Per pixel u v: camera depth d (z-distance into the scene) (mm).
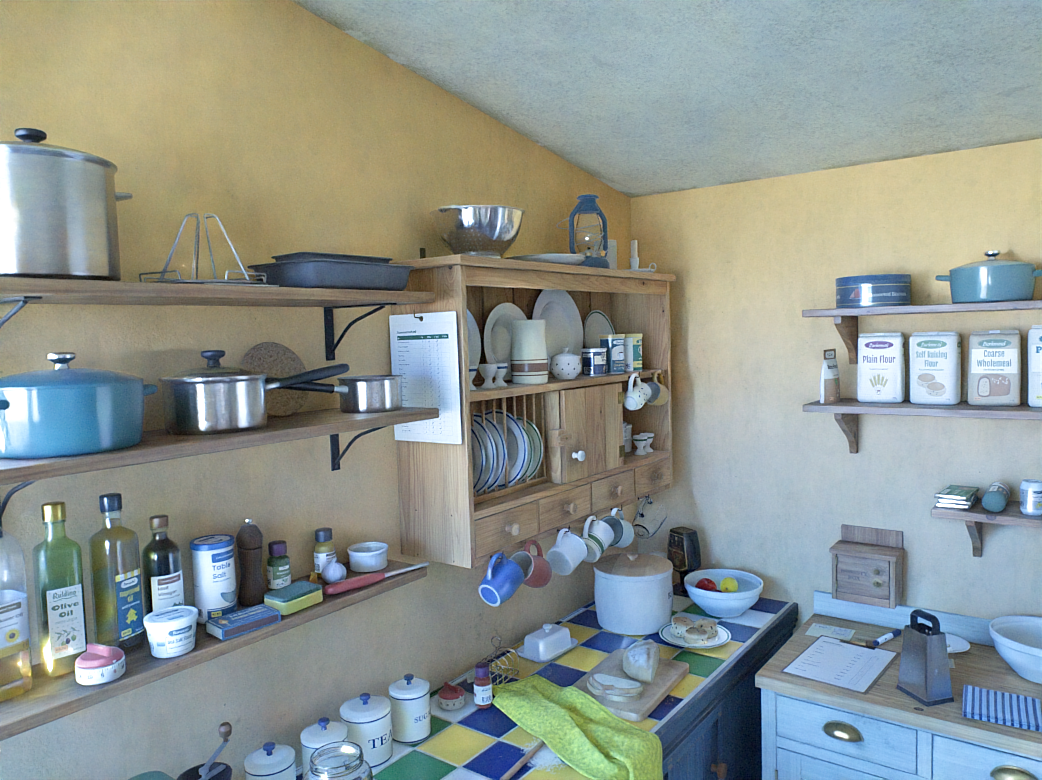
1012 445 2196
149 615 1304
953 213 2241
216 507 1529
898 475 2379
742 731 2245
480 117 2159
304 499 1698
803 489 2554
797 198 2498
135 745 1406
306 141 1688
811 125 2114
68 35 1297
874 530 2421
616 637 2346
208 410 1310
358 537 1825
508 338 2241
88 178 1111
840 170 2415
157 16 1419
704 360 2727
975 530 2135
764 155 2353
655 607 2345
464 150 2107
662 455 2583
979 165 2194
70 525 1312
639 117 2133
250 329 1584
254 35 1581
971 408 2065
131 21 1381
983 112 1969
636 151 2387
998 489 2094
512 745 1749
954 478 2289
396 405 1642
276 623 1422
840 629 2399
